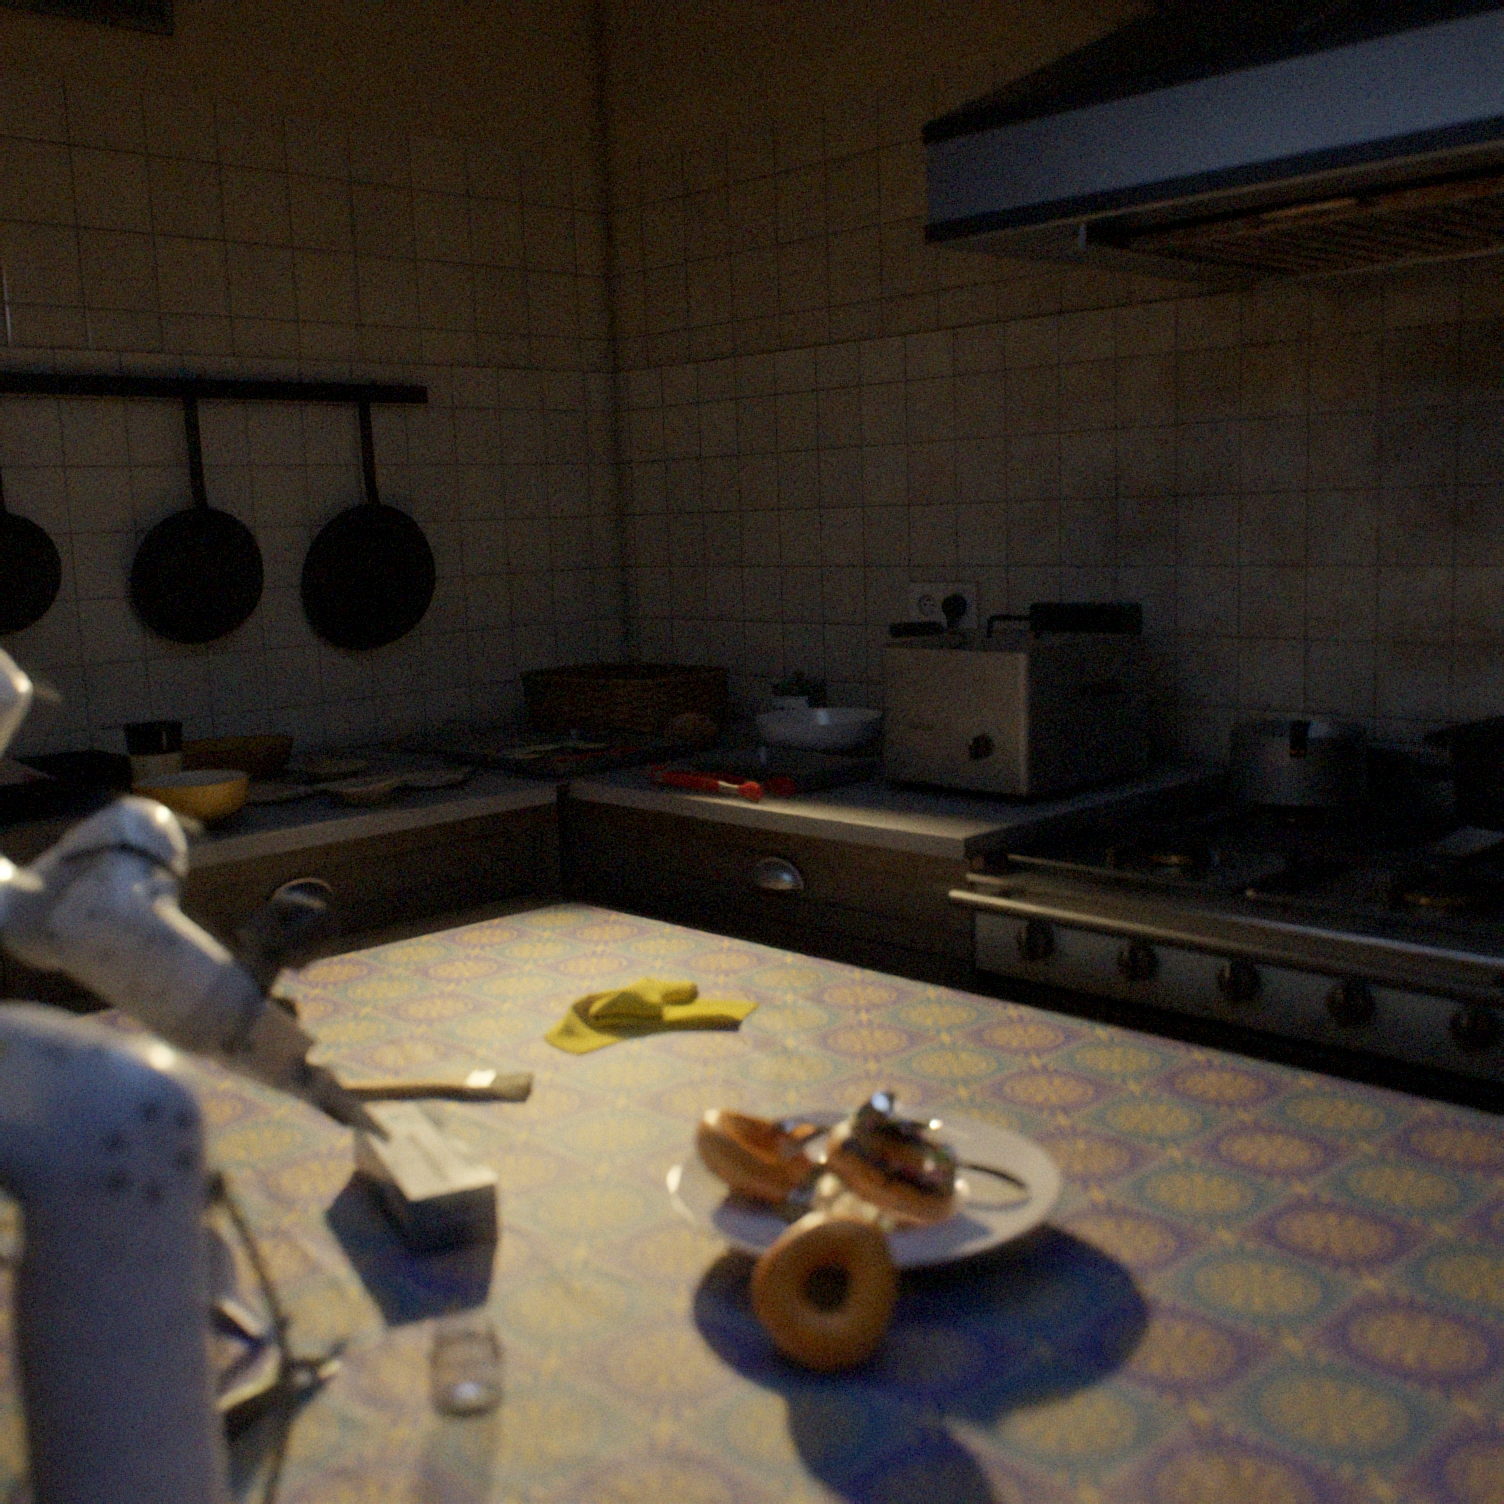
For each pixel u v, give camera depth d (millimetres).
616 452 3531
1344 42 1669
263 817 2402
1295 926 1764
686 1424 1034
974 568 2888
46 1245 790
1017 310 2766
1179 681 2624
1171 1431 1008
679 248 3330
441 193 3189
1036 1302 1177
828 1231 1119
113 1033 845
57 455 2712
